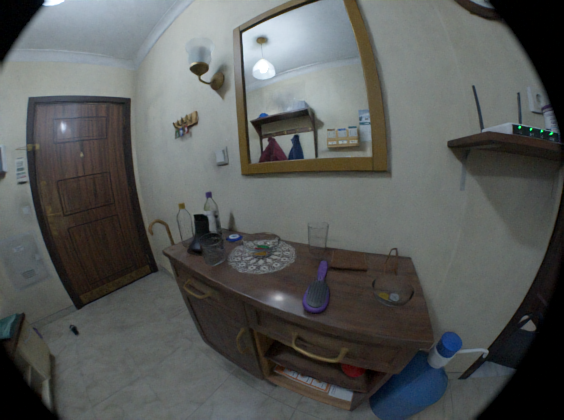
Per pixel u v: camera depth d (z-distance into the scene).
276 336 0.388
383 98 0.382
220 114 0.728
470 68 0.186
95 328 0.770
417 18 0.214
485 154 0.238
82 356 0.489
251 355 0.511
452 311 0.346
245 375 0.672
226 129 0.728
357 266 0.420
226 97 0.686
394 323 0.229
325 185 0.555
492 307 0.234
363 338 0.233
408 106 0.348
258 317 0.417
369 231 0.504
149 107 1.141
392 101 0.370
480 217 0.278
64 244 0.878
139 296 1.287
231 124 0.706
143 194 1.551
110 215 1.303
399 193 0.427
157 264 1.768
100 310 0.977
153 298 1.291
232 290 0.404
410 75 0.312
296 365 0.465
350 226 0.537
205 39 0.510
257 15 0.486
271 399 0.523
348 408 0.352
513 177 0.183
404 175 0.408
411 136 0.369
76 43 0.522
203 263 0.534
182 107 0.877
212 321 0.611
